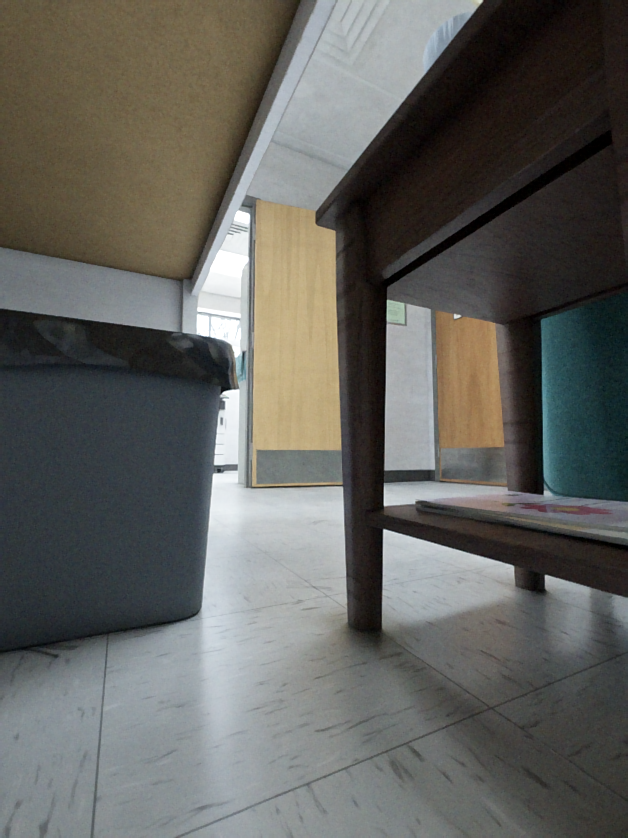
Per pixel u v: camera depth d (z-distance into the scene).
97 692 0.363
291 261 2.827
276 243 2.804
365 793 0.255
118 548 0.487
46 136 0.650
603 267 0.479
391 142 0.425
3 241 0.969
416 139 0.421
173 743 0.299
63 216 0.868
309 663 0.414
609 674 0.393
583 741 0.301
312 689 0.368
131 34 0.493
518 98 0.321
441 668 0.404
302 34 0.446
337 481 2.791
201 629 0.495
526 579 0.642
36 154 0.689
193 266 1.097
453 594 0.619
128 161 0.705
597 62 0.267
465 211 0.369
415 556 0.852
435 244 0.426
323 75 2.445
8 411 0.441
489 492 2.327
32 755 0.287
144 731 0.312
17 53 0.516
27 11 0.467
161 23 0.480
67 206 0.833
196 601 0.536
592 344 0.655
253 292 2.783
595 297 0.570
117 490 0.488
